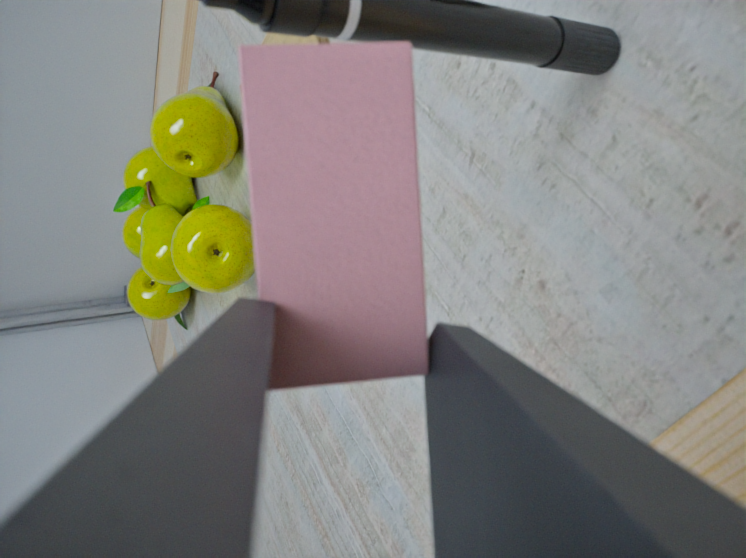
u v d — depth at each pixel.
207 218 0.447
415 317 0.102
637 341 0.198
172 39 0.652
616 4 0.190
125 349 0.961
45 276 0.892
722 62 0.164
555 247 0.224
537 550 0.058
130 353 0.959
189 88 0.613
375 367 0.102
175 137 0.457
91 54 0.679
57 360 0.906
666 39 0.177
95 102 0.725
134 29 0.680
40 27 0.632
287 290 0.098
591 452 0.056
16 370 0.871
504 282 0.249
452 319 0.282
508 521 0.066
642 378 0.198
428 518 0.320
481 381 0.080
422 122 0.285
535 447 0.062
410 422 0.324
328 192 0.098
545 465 0.059
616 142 0.196
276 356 0.099
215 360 0.065
